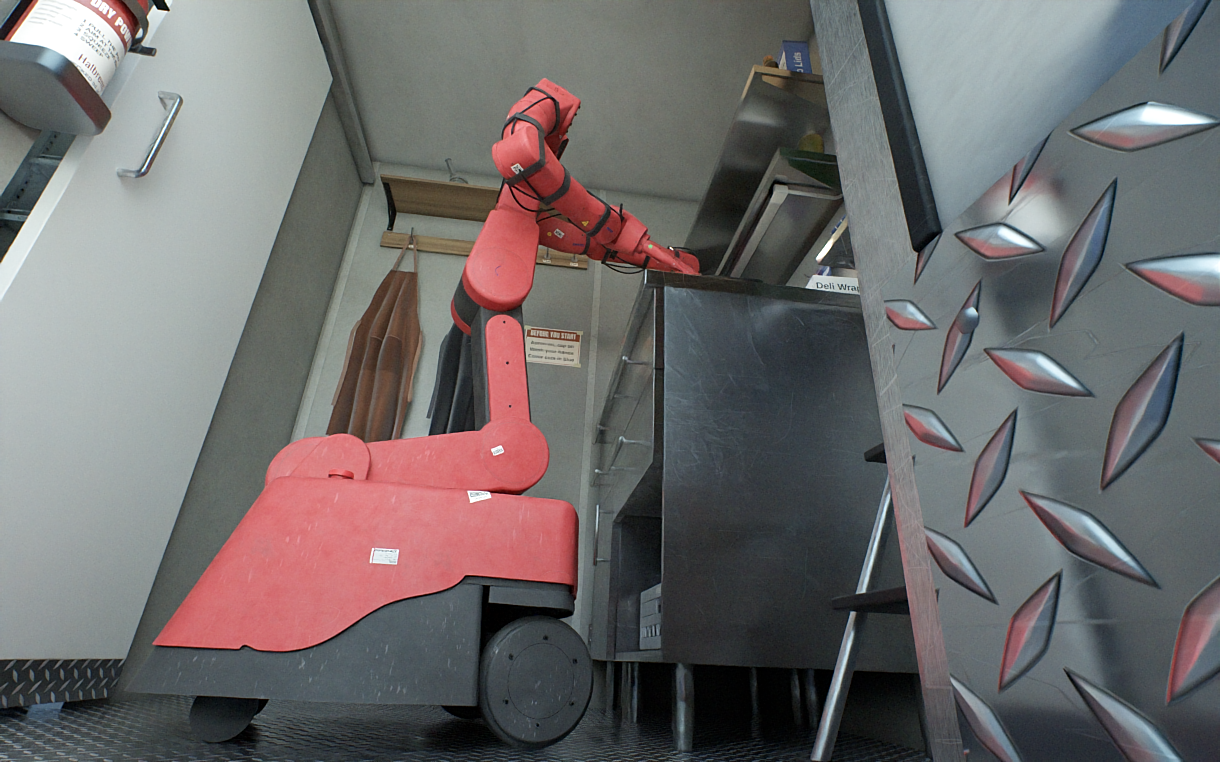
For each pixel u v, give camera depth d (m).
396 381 2.084
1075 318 0.124
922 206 0.175
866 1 0.221
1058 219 0.131
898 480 0.174
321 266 2.116
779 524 1.089
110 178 1.052
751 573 1.044
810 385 1.222
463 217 2.447
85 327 1.027
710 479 1.109
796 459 1.148
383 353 2.067
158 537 1.281
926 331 0.169
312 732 0.955
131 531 1.194
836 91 0.241
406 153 2.493
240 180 1.468
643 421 1.256
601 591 1.685
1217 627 0.093
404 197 2.354
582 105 2.274
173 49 1.182
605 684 1.801
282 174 1.681
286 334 1.889
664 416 1.152
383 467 1.088
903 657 1.016
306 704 1.407
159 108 1.158
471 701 0.835
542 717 0.894
